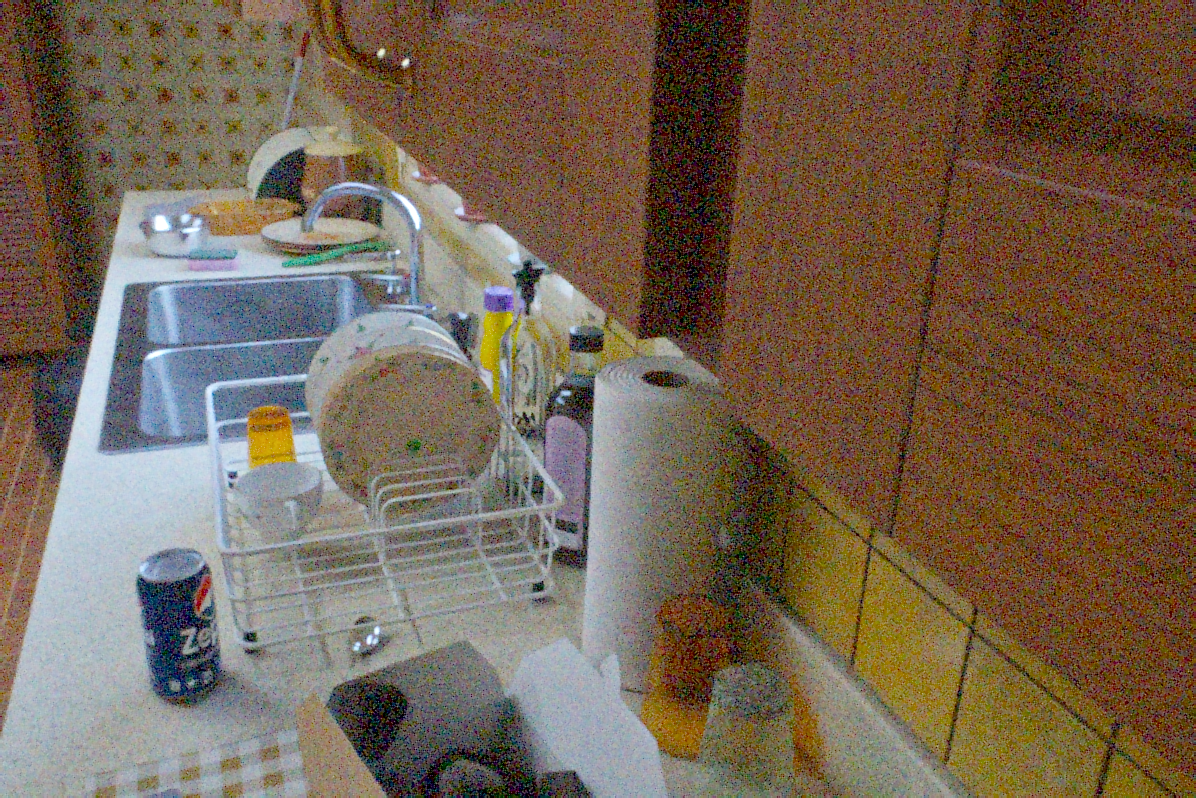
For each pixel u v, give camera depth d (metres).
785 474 0.861
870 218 0.182
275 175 2.603
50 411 3.120
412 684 0.760
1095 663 0.145
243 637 0.943
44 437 3.138
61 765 0.810
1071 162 0.141
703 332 0.290
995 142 0.155
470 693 0.786
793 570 0.859
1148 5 0.134
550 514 1.094
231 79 4.454
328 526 1.172
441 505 1.228
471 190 0.451
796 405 0.212
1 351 3.965
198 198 2.734
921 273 0.171
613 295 0.303
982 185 0.156
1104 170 0.136
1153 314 0.130
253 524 1.067
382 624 0.959
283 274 2.136
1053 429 0.148
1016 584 0.158
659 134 0.269
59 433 3.124
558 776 0.697
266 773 0.806
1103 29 0.142
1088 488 0.143
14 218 3.828
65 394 3.113
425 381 1.111
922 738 0.717
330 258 2.233
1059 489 0.148
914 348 0.175
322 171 2.470
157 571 0.856
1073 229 0.141
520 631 0.995
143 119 4.389
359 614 1.012
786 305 0.212
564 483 1.070
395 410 1.114
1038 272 0.147
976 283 0.159
